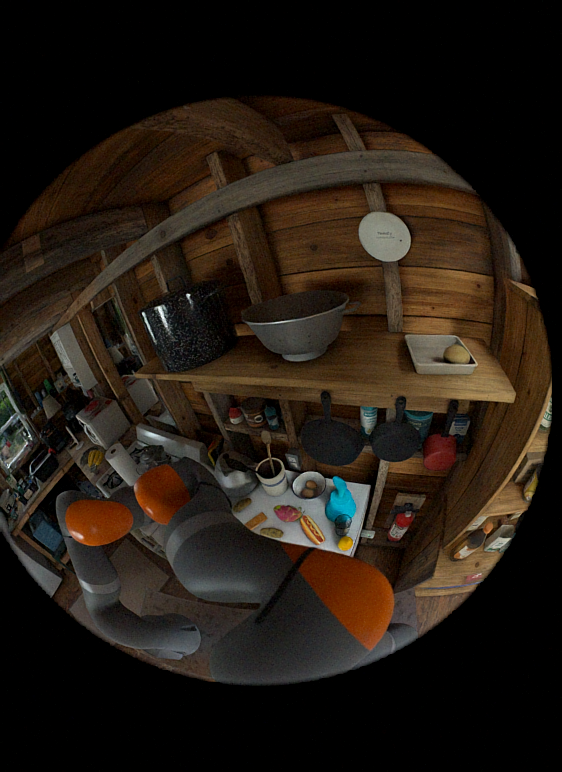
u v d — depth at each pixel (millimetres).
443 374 349
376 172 287
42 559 1151
